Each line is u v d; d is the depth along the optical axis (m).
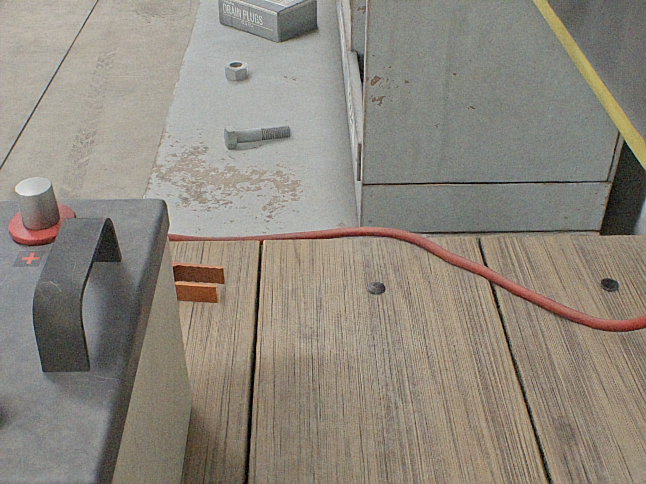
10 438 0.285
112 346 0.323
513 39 0.694
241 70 1.100
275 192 0.879
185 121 1.012
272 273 0.607
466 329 0.557
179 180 0.899
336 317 0.567
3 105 2.788
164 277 0.409
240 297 0.585
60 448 0.281
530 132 0.750
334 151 0.951
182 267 0.591
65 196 2.322
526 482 0.454
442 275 0.605
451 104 0.731
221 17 1.268
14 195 2.326
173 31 3.329
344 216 0.842
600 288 0.593
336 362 0.531
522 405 0.500
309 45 1.207
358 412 0.496
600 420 0.491
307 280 0.600
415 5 0.674
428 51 0.699
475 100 0.729
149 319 0.370
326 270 0.609
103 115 2.727
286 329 0.557
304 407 0.499
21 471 0.273
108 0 3.628
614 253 0.627
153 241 0.381
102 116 2.721
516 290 0.581
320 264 0.615
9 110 2.758
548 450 0.473
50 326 0.301
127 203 0.406
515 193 0.791
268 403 0.502
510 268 0.612
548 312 0.571
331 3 1.351
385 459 0.467
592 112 0.739
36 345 0.323
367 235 0.645
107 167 2.452
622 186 0.889
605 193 0.793
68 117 2.715
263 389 0.511
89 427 0.289
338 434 0.482
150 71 3.012
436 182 0.781
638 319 0.508
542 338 0.550
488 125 0.745
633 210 0.860
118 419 0.300
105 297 0.347
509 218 0.809
